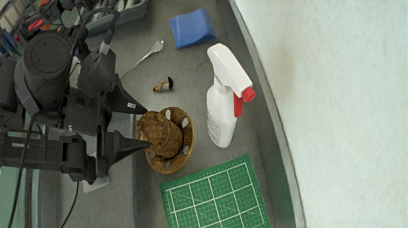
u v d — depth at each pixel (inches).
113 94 10.88
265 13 13.31
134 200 13.81
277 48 12.68
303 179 11.22
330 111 7.79
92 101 8.57
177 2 28.16
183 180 16.87
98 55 6.87
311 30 8.13
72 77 22.96
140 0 28.23
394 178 3.69
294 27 9.74
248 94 8.96
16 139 9.06
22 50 85.93
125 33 25.70
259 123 17.11
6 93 4.66
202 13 24.92
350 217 6.20
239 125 18.99
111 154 8.23
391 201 3.70
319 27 7.39
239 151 17.91
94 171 15.69
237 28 19.10
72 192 16.26
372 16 3.92
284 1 10.04
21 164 5.01
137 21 26.70
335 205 7.55
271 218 15.17
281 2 10.44
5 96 4.58
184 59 22.74
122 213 15.64
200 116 19.54
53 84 5.56
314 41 8.11
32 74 4.54
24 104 5.21
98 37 26.06
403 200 3.07
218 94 12.03
